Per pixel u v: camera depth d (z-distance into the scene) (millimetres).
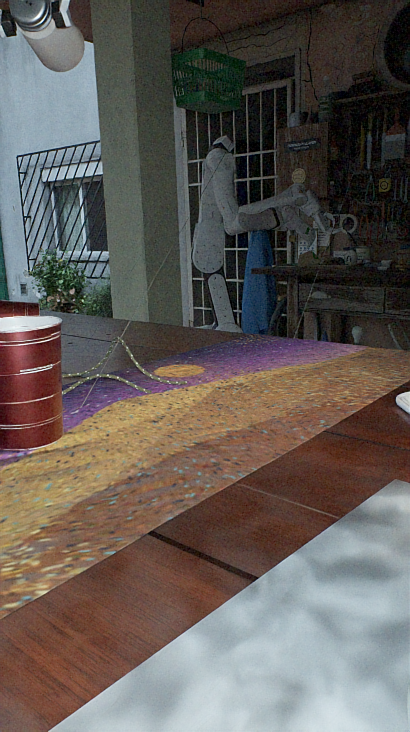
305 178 3343
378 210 3309
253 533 394
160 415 646
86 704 234
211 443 557
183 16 3427
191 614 314
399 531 356
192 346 1021
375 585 304
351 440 556
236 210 2581
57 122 6252
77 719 227
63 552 378
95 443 567
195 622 308
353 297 2923
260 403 680
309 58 3428
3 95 6783
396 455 517
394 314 2810
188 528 403
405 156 3103
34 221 6887
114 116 1913
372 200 3277
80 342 1093
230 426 603
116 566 362
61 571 357
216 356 932
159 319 2055
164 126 1956
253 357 916
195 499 444
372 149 3237
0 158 7080
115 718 227
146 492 458
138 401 701
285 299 3364
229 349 982
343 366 836
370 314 2881
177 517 419
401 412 634
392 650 258
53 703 258
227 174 2540
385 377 774
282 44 3522
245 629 274
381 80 3185
